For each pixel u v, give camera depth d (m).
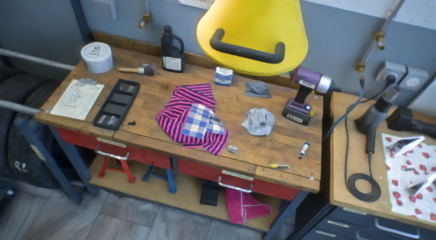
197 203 1.710
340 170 1.143
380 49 1.094
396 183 1.133
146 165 1.824
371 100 1.404
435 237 1.149
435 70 1.228
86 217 1.800
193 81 1.423
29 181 1.521
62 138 1.333
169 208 1.892
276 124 1.314
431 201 1.100
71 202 1.846
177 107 1.264
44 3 1.424
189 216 1.875
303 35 0.727
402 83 1.257
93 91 1.313
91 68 1.364
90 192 1.851
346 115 1.209
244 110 1.344
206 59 1.442
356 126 1.292
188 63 1.490
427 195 1.115
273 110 1.364
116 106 1.276
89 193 1.895
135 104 1.298
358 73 1.232
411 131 1.309
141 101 1.312
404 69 1.219
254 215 1.689
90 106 1.260
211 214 1.679
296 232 1.488
